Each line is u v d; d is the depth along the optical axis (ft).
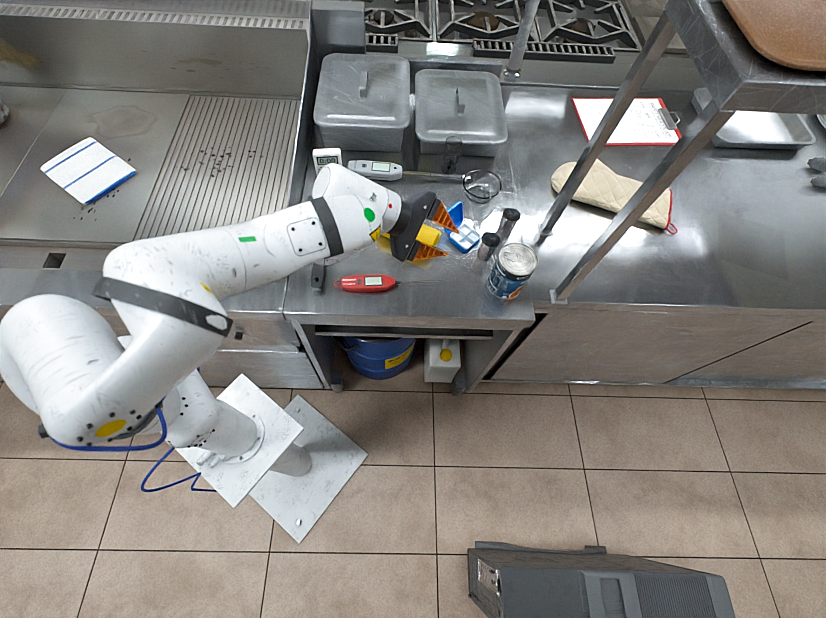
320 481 5.091
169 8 3.740
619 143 4.039
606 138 2.575
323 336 4.495
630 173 3.864
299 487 5.050
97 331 1.331
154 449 5.226
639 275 3.321
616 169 3.881
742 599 4.722
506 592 3.380
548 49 4.655
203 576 4.620
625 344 4.026
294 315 3.001
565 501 5.133
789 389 5.421
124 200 3.405
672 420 5.669
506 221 3.191
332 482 5.091
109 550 4.707
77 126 3.789
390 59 3.889
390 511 5.002
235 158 3.697
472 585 4.472
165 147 3.709
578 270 2.781
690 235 3.539
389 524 4.936
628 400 5.778
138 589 4.540
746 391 5.911
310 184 3.553
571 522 5.025
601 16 5.477
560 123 4.159
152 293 1.190
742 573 4.844
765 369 4.916
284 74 3.901
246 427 2.761
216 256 1.411
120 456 5.171
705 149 4.063
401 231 2.223
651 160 3.958
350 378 5.766
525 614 3.316
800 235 3.589
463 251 3.283
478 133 3.622
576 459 5.375
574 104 4.295
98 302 2.944
